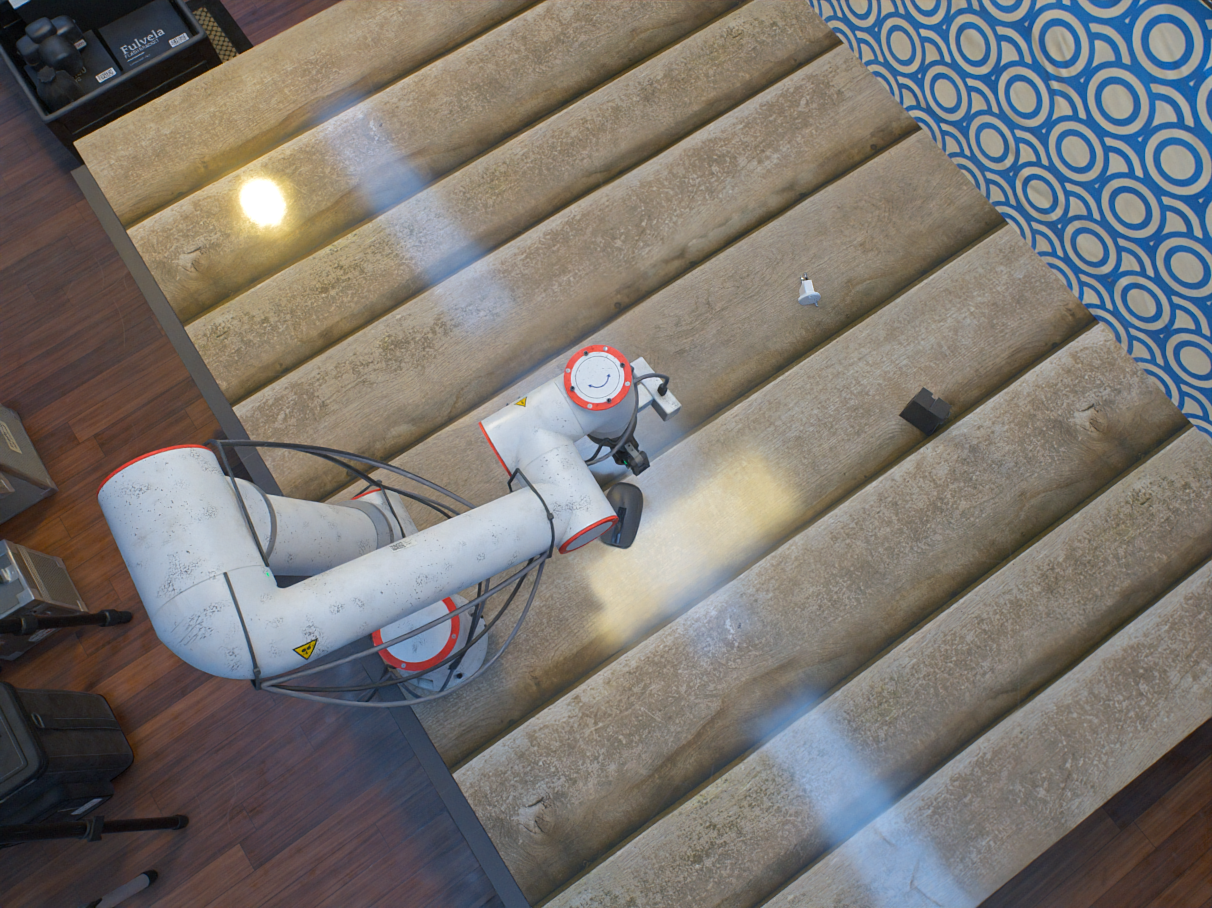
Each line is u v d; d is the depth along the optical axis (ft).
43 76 7.265
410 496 4.347
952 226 5.460
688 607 4.817
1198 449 5.060
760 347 5.239
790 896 4.419
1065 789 4.556
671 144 5.626
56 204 8.219
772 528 4.937
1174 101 4.129
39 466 7.392
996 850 4.476
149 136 5.649
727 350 5.234
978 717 4.655
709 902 4.412
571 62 5.800
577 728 4.643
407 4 5.931
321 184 5.550
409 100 5.721
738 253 5.411
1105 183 4.705
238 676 2.912
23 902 6.585
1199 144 4.141
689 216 5.483
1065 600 4.824
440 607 4.127
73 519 7.391
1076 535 4.923
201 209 5.502
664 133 5.649
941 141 5.577
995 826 4.508
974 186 5.538
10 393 7.702
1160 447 5.064
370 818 6.743
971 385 5.171
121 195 5.530
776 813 4.526
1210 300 4.552
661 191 5.532
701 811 4.530
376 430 5.100
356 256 5.410
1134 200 4.610
